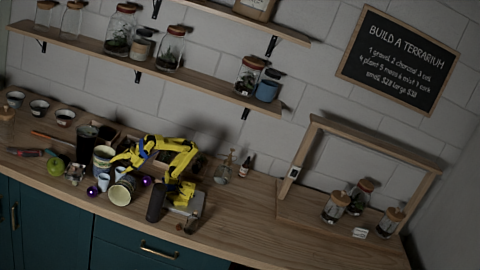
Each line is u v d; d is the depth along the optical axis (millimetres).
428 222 1840
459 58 1523
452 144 1720
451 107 1634
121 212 1283
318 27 1541
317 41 1569
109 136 1623
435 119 1671
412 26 1489
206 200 1521
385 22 1486
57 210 1314
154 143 1262
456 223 1591
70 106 1781
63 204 1290
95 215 1300
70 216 1319
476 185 1532
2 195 1309
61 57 1686
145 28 1601
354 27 1524
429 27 1479
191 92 1721
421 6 1442
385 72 1586
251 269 1799
